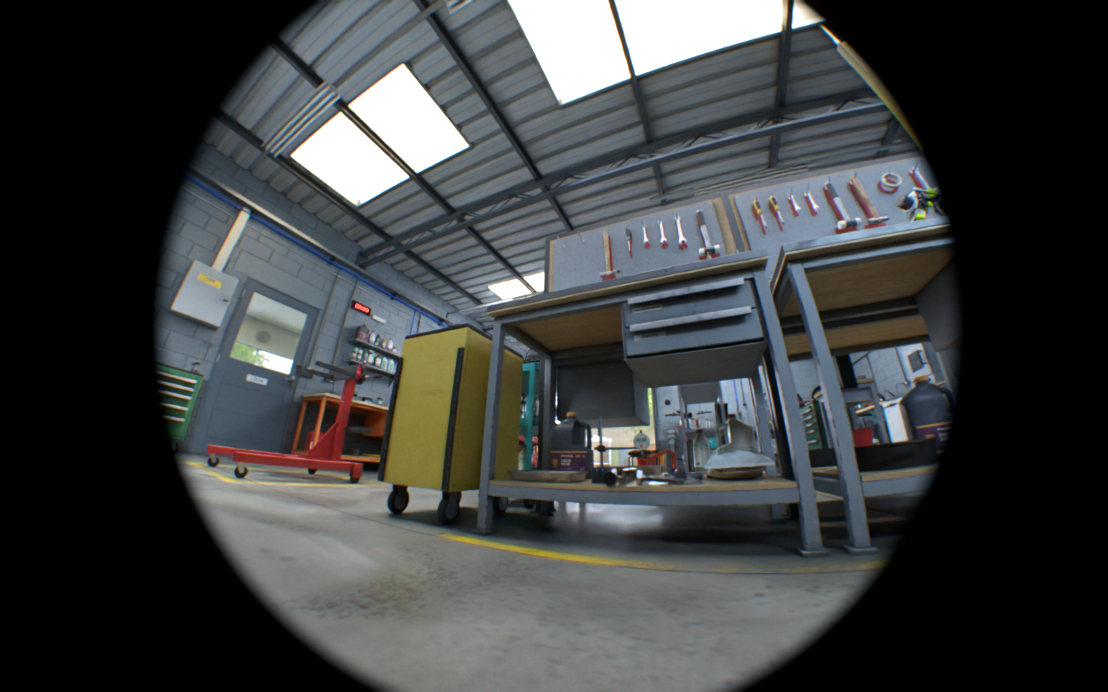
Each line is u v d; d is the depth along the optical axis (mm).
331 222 4367
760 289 968
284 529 794
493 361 1314
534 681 299
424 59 2436
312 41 2155
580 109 2891
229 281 3004
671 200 4002
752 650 331
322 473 2822
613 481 939
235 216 3195
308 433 3532
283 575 493
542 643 384
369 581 545
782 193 1606
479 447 1355
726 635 378
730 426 1574
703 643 365
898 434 3597
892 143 2558
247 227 3323
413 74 2529
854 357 5812
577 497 974
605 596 551
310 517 999
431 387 1376
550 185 3483
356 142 3258
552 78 2709
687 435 3468
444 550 820
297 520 925
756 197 1583
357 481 2330
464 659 334
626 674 311
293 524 867
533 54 2417
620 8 2149
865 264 949
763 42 2184
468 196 3960
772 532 952
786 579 550
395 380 1476
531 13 2201
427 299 6146
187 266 2705
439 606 479
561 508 1739
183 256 2675
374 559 678
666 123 2982
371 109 2912
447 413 1285
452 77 2594
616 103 2819
